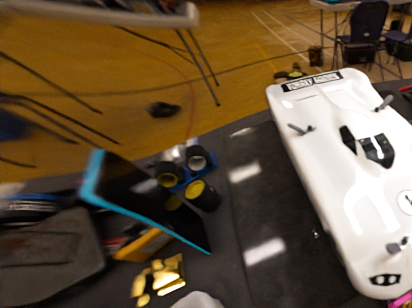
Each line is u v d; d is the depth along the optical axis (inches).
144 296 8.79
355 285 6.45
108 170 5.56
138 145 62.69
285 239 10.47
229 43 134.81
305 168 7.94
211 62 110.39
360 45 91.00
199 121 69.07
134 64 109.70
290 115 9.69
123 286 9.19
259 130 15.68
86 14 46.29
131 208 5.55
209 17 197.19
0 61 97.94
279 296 8.86
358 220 6.64
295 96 10.75
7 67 94.70
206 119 69.39
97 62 107.64
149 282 9.25
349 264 6.29
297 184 12.42
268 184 12.49
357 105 10.35
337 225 6.48
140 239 9.21
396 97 18.39
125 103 81.08
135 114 75.45
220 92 82.48
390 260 6.41
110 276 9.51
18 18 140.10
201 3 239.54
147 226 10.16
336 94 10.92
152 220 6.23
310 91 11.01
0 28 125.17
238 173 13.12
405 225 6.85
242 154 14.16
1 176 53.83
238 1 245.86
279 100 10.45
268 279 9.30
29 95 80.74
